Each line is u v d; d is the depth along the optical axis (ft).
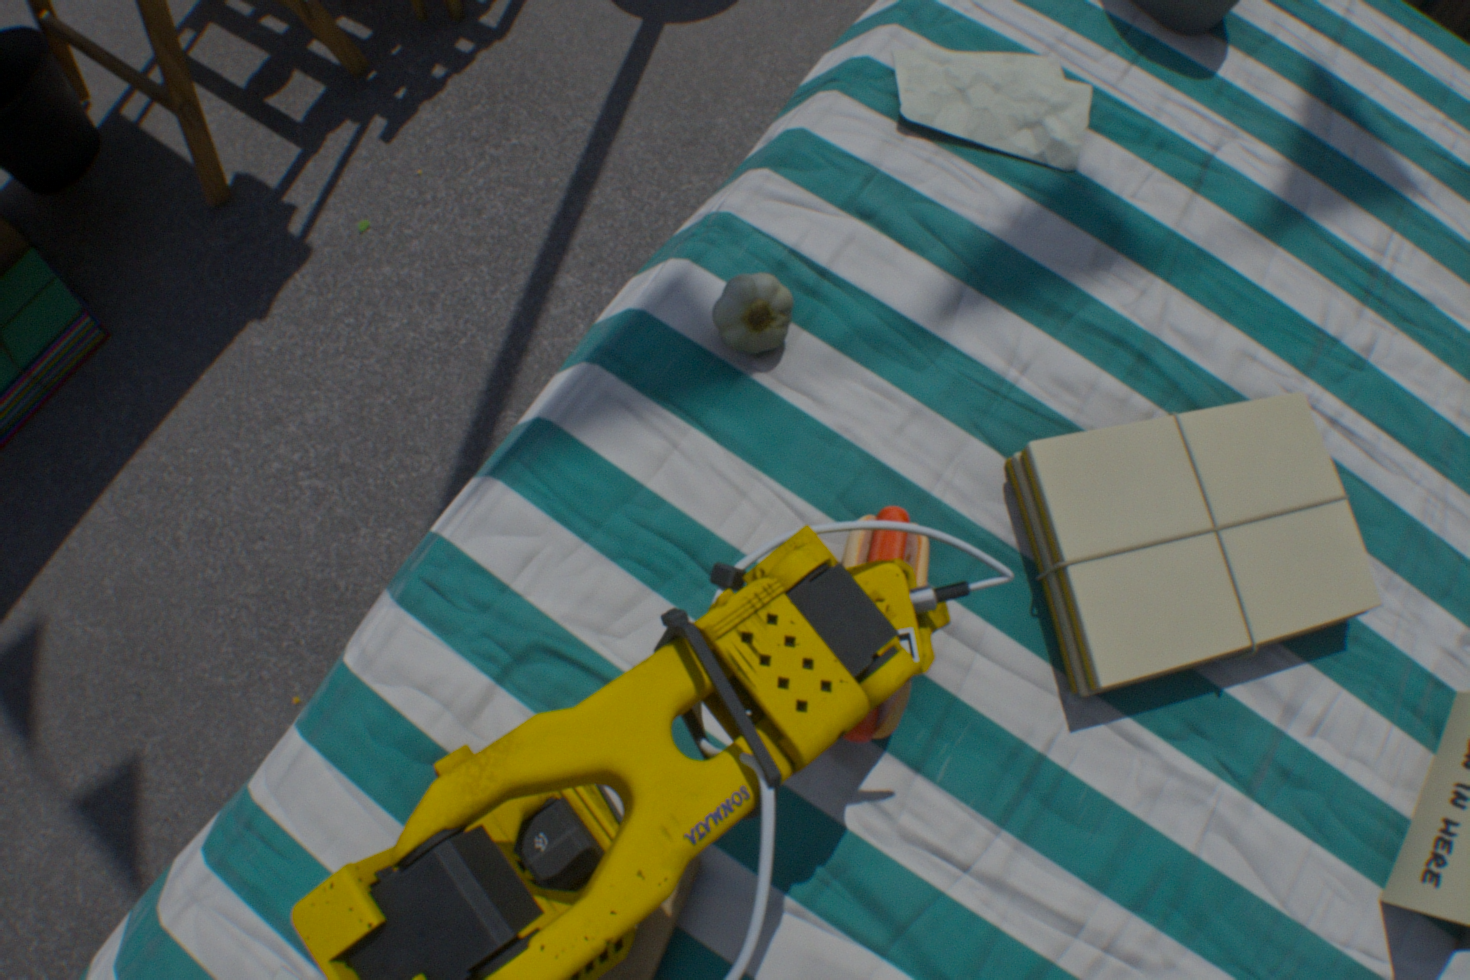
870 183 1.909
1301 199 1.938
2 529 4.100
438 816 0.668
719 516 1.644
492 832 0.874
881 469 1.679
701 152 4.913
